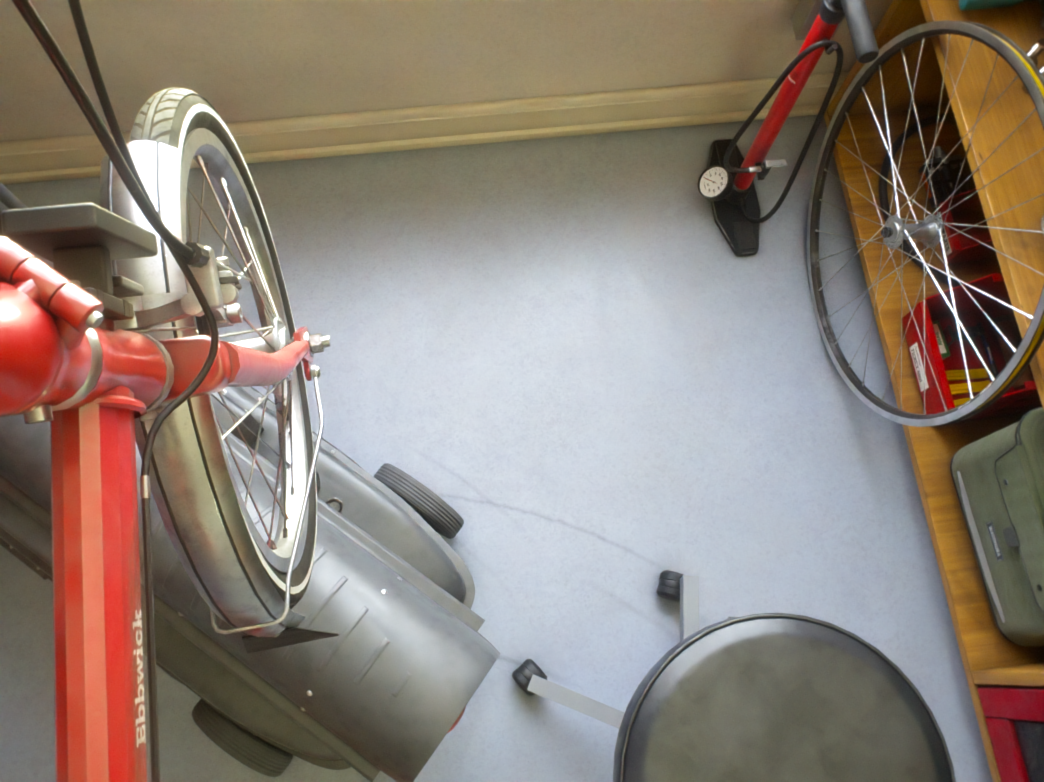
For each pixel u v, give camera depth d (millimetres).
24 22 1400
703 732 952
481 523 1607
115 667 384
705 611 1577
